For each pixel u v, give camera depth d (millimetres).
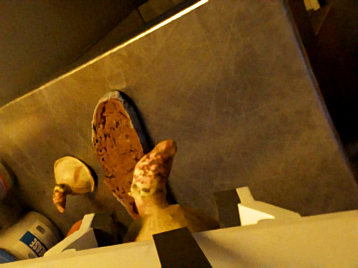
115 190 488
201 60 355
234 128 381
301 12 322
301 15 321
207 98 374
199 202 459
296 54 319
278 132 364
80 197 557
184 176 445
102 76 413
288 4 305
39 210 626
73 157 509
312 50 330
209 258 124
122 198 490
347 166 357
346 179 364
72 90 443
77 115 463
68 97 452
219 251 126
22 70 830
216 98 370
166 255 121
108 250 142
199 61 356
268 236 126
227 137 390
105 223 182
